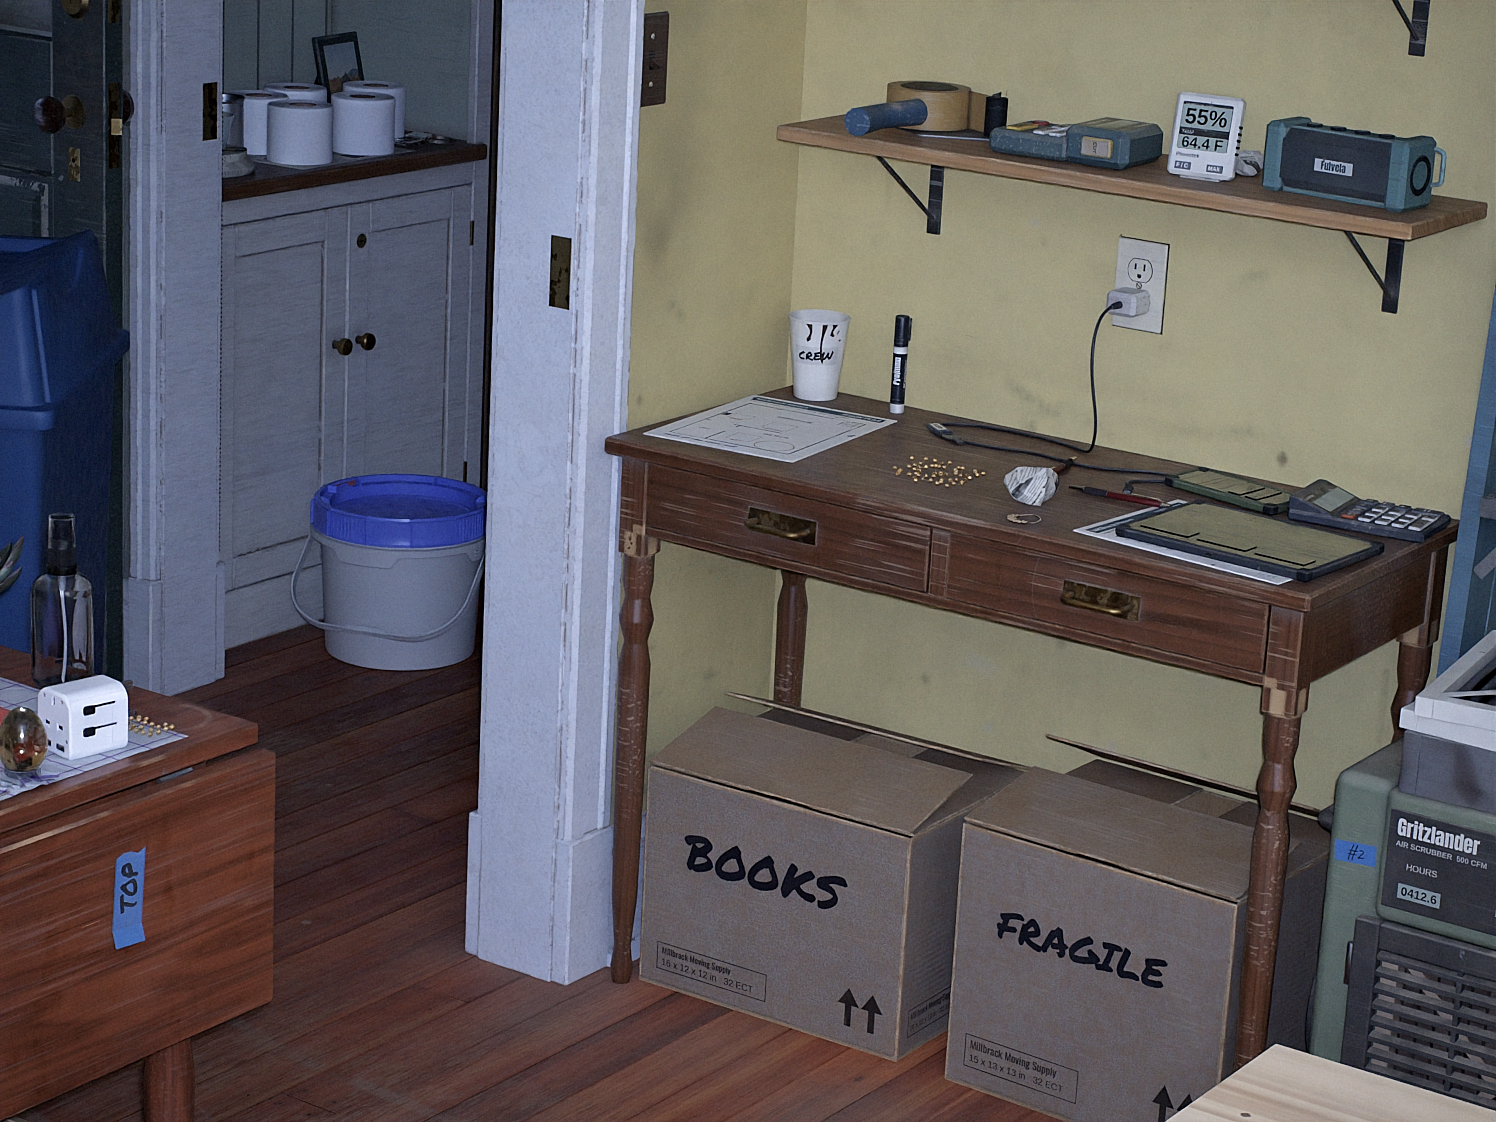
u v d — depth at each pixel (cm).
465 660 567.5
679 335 433.6
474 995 433.1
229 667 557.3
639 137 417.8
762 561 410.9
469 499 571.2
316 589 582.7
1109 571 382.3
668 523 417.6
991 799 409.8
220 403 539.9
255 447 563.4
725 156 434.1
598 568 425.9
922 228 439.4
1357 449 409.8
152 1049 299.6
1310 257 408.2
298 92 579.4
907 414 438.5
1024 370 434.8
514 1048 418.0
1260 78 407.3
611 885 442.0
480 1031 422.4
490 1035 421.4
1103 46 418.7
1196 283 417.9
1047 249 429.2
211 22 518.3
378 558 551.6
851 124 410.7
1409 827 365.8
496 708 433.9
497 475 425.9
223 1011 306.7
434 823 492.3
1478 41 390.4
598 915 440.0
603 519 424.6
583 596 424.4
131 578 535.1
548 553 423.6
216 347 533.8
